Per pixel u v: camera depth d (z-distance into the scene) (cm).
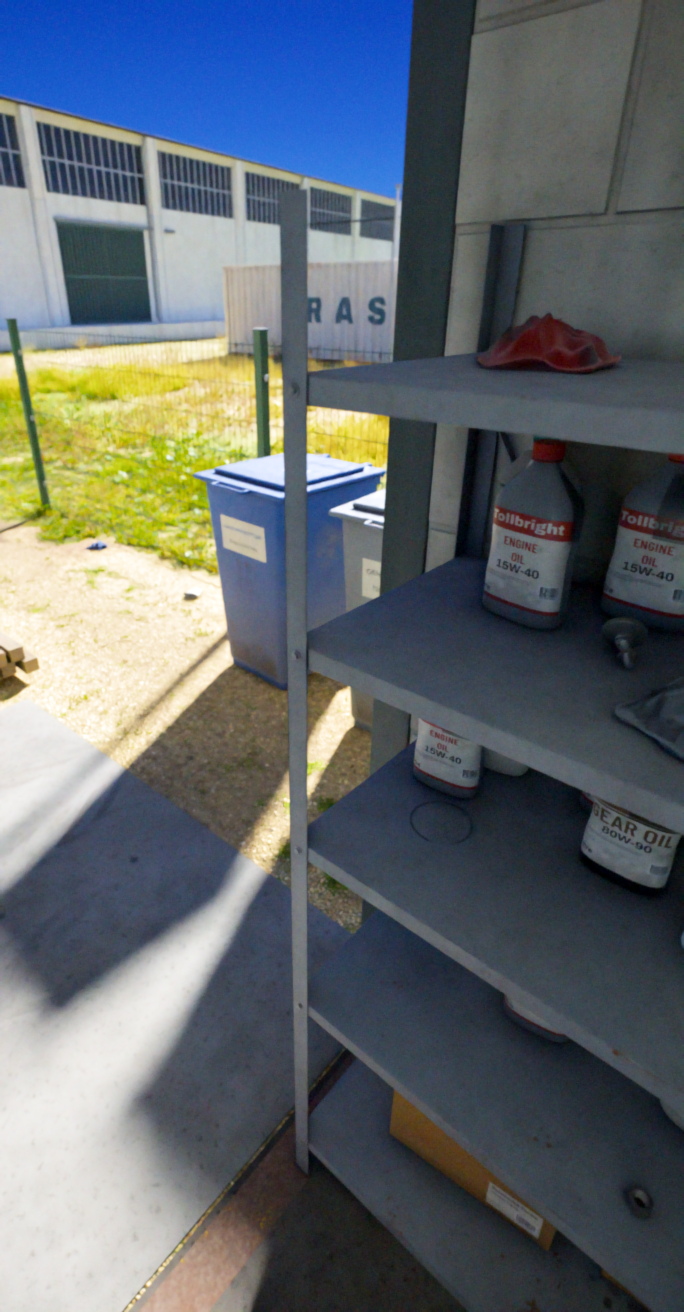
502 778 113.2
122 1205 139.7
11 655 320.7
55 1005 179.2
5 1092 159.5
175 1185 142.9
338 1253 132.8
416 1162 135.0
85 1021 175.3
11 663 324.7
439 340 104.7
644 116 78.2
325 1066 165.2
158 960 191.5
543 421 53.7
